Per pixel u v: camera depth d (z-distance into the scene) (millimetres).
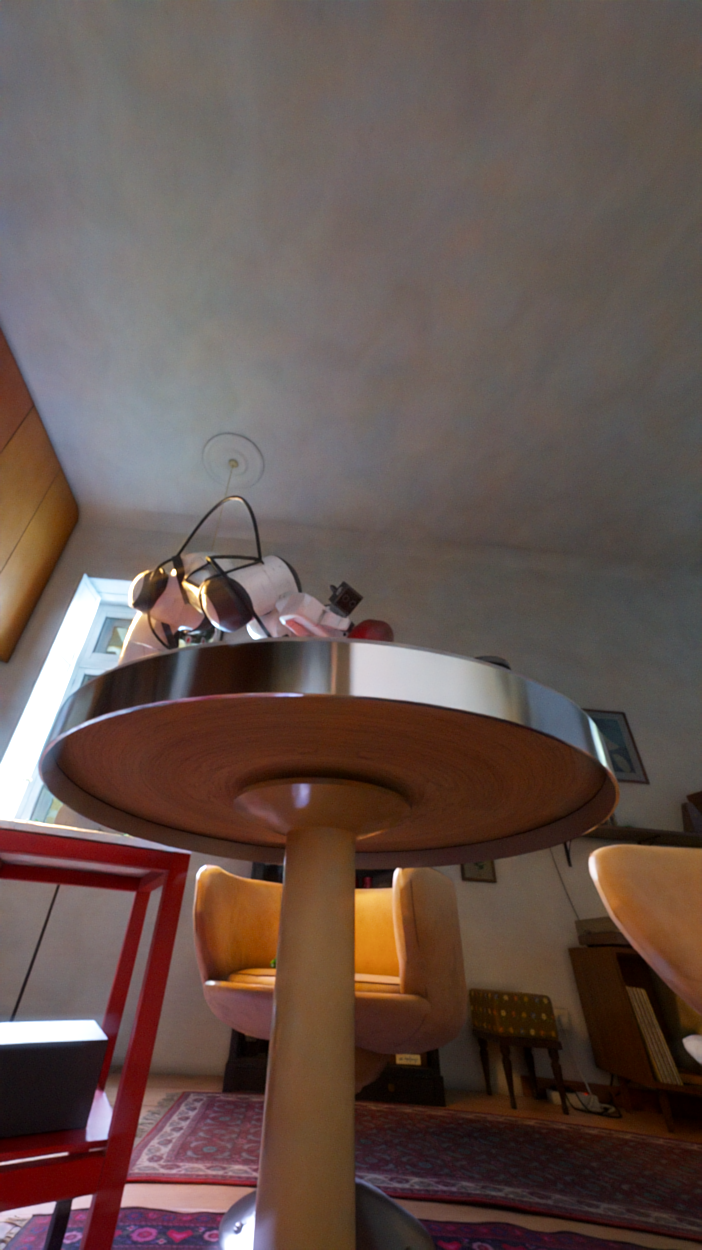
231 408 3367
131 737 541
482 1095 2253
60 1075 764
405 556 4305
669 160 2342
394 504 3985
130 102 2267
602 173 2368
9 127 2367
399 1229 969
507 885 2832
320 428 3456
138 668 427
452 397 3222
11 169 2473
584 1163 1546
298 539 4281
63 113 2314
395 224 2519
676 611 4218
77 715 450
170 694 391
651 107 2224
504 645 3838
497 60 2127
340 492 3913
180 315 2907
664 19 2063
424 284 2716
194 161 2387
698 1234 1228
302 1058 498
